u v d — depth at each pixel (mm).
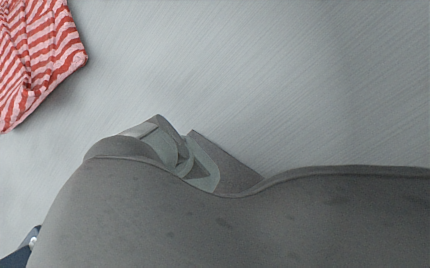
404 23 93
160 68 166
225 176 137
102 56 204
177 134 91
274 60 121
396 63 94
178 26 156
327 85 108
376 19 98
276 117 122
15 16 269
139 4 176
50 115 261
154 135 69
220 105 140
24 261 257
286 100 119
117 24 191
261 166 127
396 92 95
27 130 296
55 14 223
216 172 97
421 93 91
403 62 93
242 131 133
